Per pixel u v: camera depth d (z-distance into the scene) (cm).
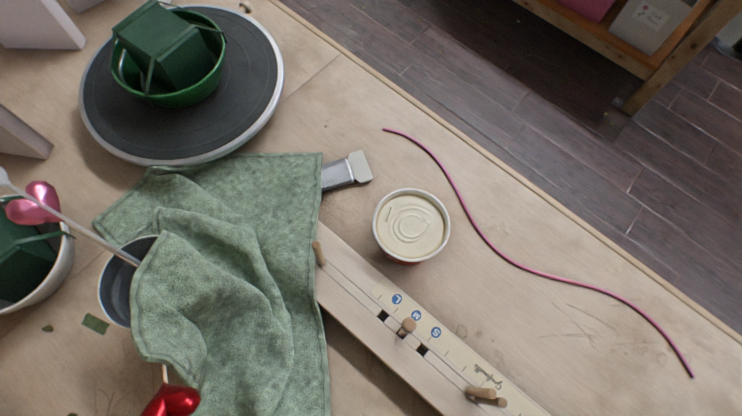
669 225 155.2
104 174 58.1
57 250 53.3
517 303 52.6
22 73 64.5
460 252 55.0
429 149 60.9
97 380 48.0
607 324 51.8
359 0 195.4
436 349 47.4
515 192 58.5
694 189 161.3
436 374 46.3
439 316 51.7
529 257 54.9
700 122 173.5
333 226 55.9
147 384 47.9
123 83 54.7
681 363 50.2
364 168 58.2
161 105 56.7
